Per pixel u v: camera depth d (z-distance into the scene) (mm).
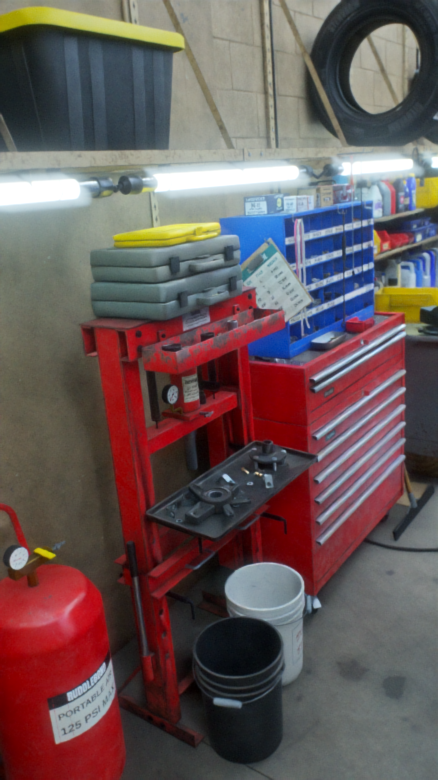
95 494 2489
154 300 1846
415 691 2368
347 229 2918
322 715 2297
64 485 2355
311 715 2301
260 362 2571
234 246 2093
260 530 2642
